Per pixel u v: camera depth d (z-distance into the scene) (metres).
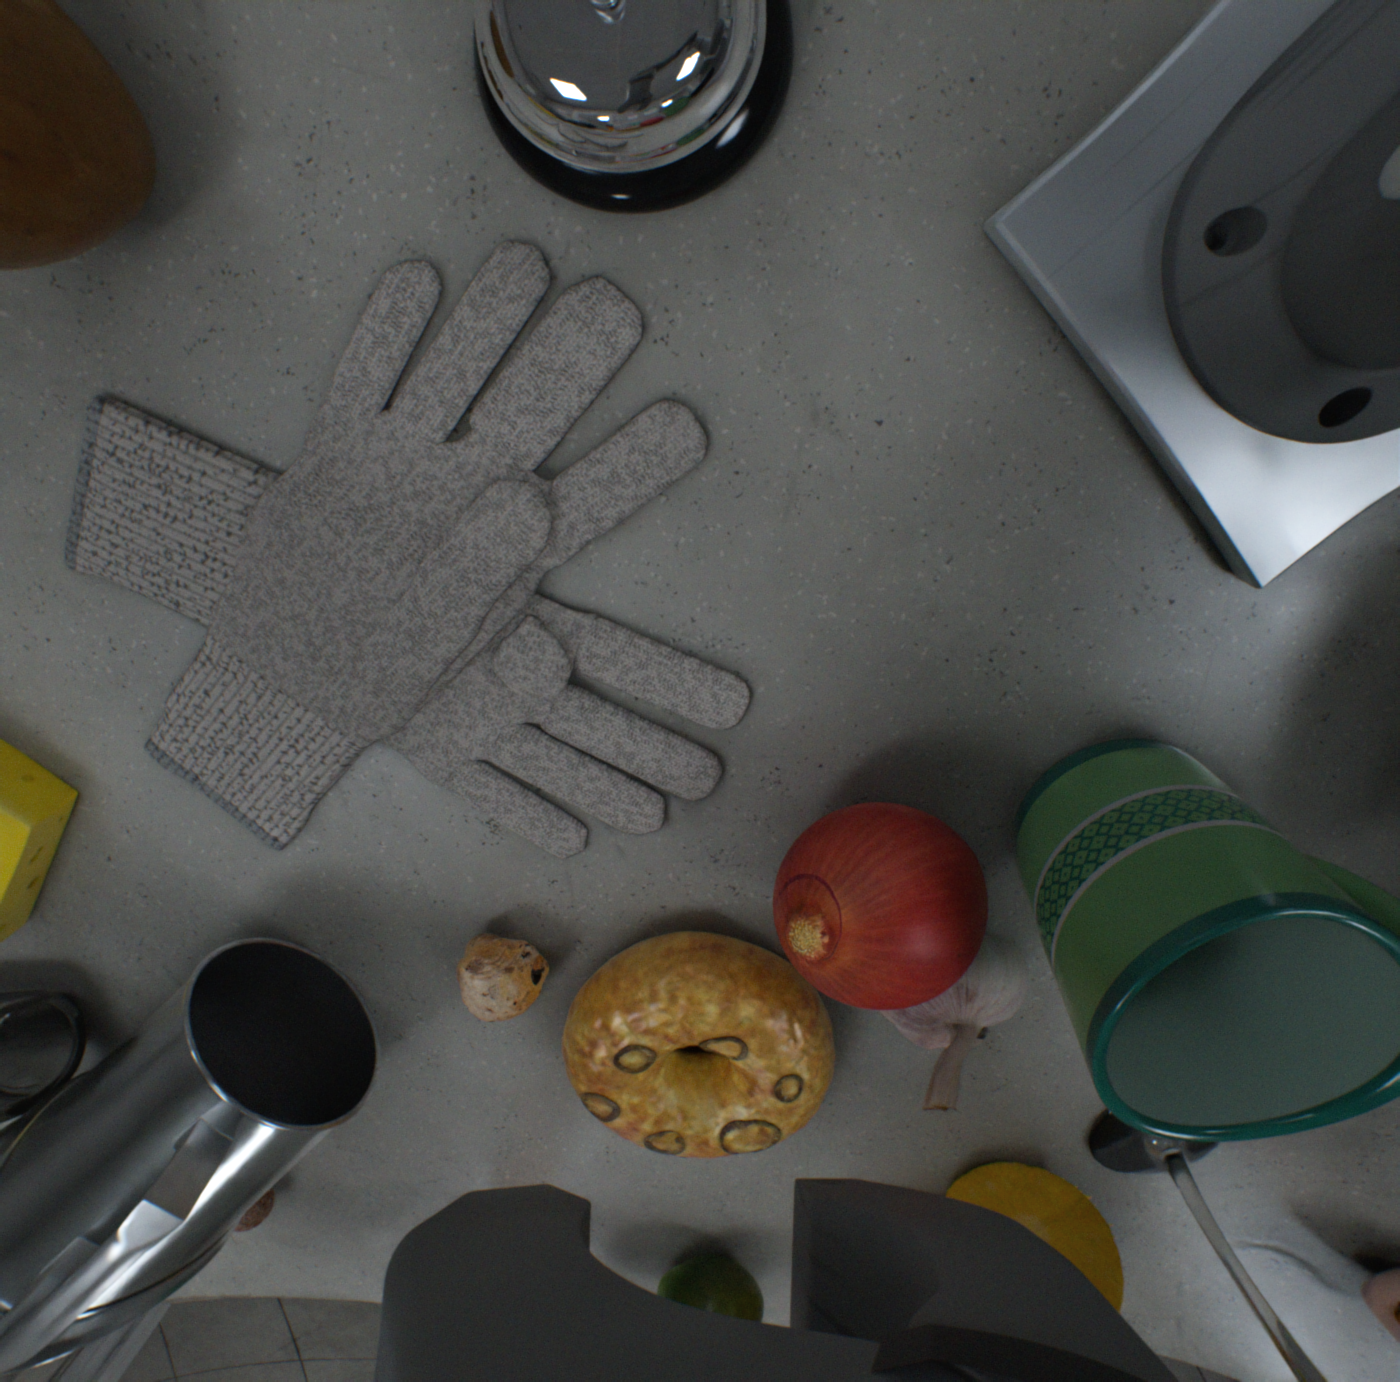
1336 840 0.305
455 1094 0.395
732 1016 0.312
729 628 0.287
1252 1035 0.244
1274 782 0.296
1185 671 0.282
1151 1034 0.259
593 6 0.174
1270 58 0.199
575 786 0.310
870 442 0.259
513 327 0.248
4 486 0.284
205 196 0.241
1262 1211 0.394
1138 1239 0.412
